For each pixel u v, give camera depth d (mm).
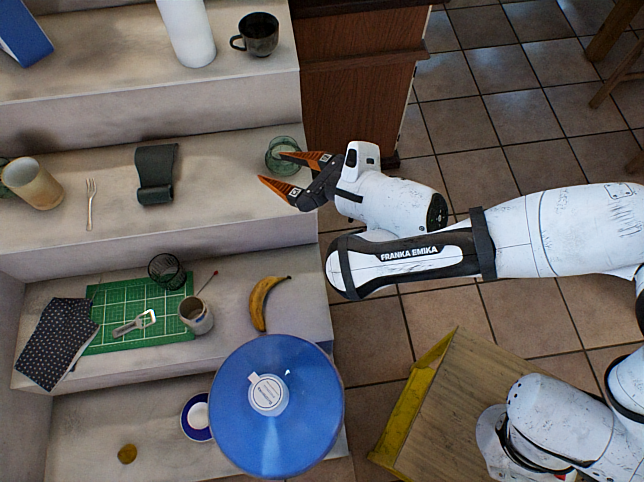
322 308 1072
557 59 2369
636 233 450
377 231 685
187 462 1088
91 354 1024
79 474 1078
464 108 2226
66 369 1006
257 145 1066
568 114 2205
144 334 1044
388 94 1646
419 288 1814
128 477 1075
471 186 2026
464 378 1032
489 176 2049
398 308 1778
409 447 969
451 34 2457
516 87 2284
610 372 605
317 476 1227
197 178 1026
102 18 1004
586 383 1648
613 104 2231
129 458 1076
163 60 945
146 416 1134
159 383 1169
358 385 1652
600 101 2172
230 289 1095
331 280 647
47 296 1090
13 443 991
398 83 1602
